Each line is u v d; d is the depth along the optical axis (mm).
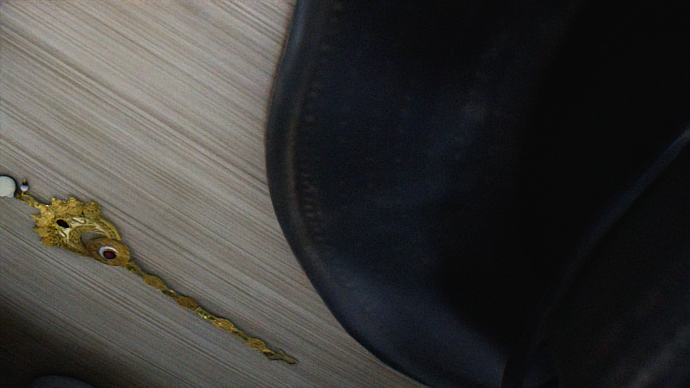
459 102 168
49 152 244
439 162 178
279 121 178
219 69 200
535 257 168
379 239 196
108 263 257
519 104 159
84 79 222
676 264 69
